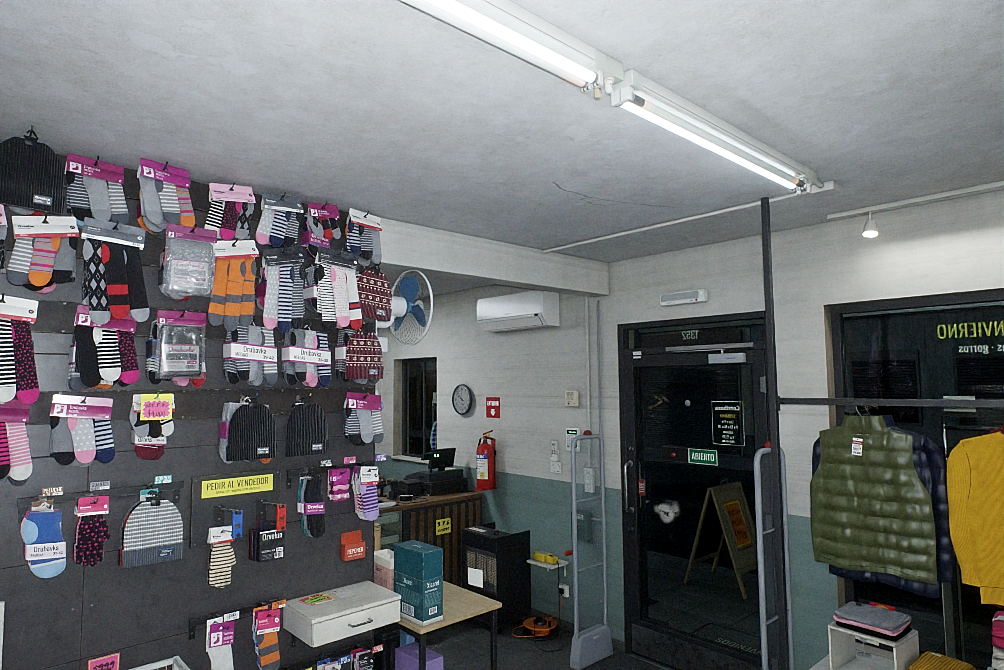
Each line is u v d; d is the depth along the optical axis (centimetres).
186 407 257.8
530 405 511.1
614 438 446.6
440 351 605.9
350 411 295.2
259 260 282.4
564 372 485.1
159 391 251.4
